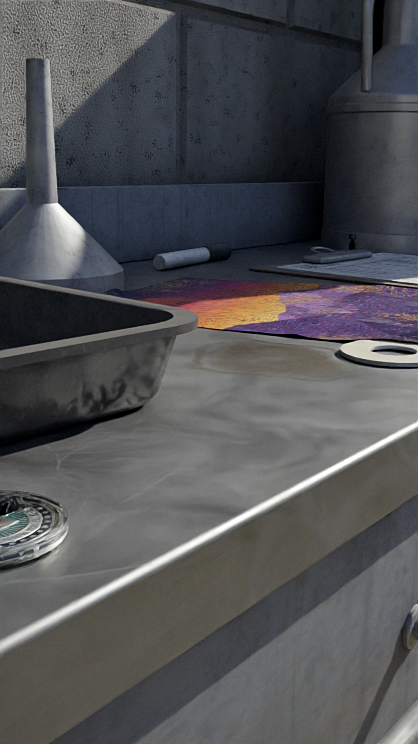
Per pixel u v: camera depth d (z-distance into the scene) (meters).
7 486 0.287
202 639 0.259
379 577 0.390
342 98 1.044
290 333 0.538
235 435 0.344
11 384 0.314
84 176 0.892
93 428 0.350
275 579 0.287
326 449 0.329
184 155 1.015
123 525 0.258
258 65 1.097
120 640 0.227
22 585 0.221
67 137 0.866
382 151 1.020
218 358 0.477
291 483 0.294
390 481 0.349
